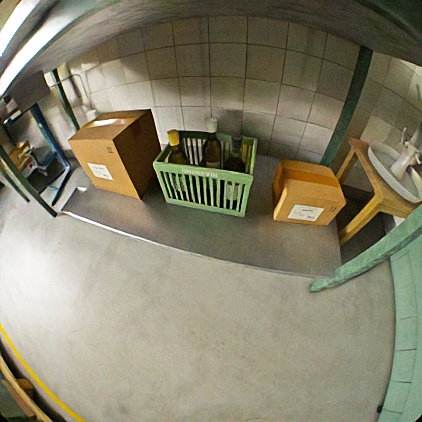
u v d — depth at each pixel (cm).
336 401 26.7
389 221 70.5
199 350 49.2
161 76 63.2
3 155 41.2
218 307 59.3
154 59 56.3
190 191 57.1
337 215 82.1
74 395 27.7
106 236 78.5
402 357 23.4
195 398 36.8
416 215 17.3
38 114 69.6
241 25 39.4
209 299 61.3
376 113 45.9
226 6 24.0
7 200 102.0
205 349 49.4
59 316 50.8
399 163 39.1
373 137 54.9
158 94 71.4
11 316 41.4
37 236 77.1
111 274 66.7
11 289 51.8
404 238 19.9
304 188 47.7
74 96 74.9
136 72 62.2
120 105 79.2
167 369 44.0
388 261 61.3
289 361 43.7
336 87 46.9
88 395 30.1
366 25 10.4
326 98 52.5
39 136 112.8
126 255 72.5
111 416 25.9
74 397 26.9
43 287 58.1
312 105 57.6
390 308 45.9
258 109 67.6
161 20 34.8
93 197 68.3
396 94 33.7
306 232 55.2
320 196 45.7
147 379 40.6
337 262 47.4
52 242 75.1
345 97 48.3
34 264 65.2
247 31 41.1
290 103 60.6
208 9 27.0
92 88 70.3
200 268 69.2
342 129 53.5
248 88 60.9
